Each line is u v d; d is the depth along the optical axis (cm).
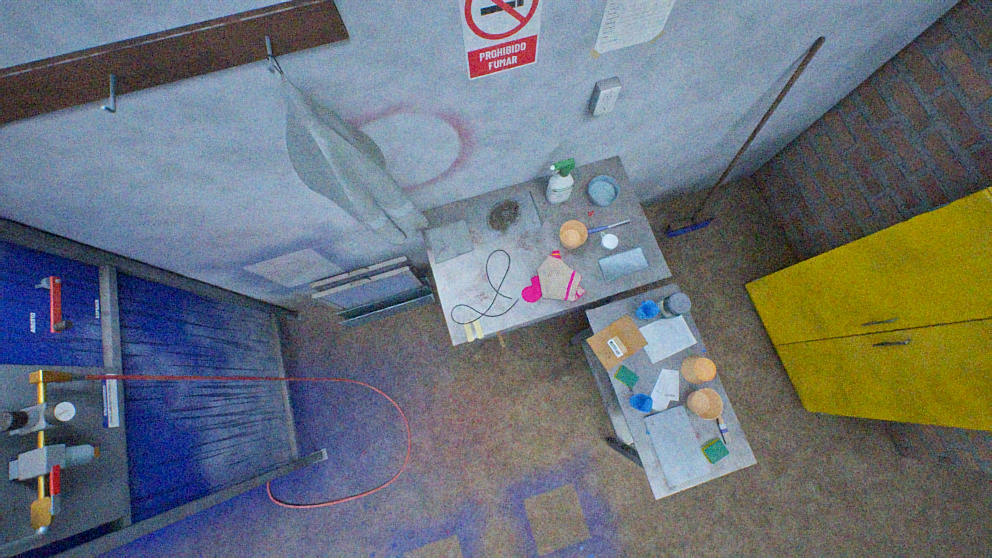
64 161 90.6
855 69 168.3
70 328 111.1
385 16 81.7
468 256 160.8
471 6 85.3
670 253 251.0
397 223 135.1
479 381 230.1
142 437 122.3
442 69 99.4
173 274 150.7
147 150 94.9
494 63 102.6
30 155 86.5
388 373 231.2
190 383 147.2
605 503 213.5
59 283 106.7
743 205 259.8
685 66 129.4
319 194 133.6
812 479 216.9
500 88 112.3
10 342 96.3
